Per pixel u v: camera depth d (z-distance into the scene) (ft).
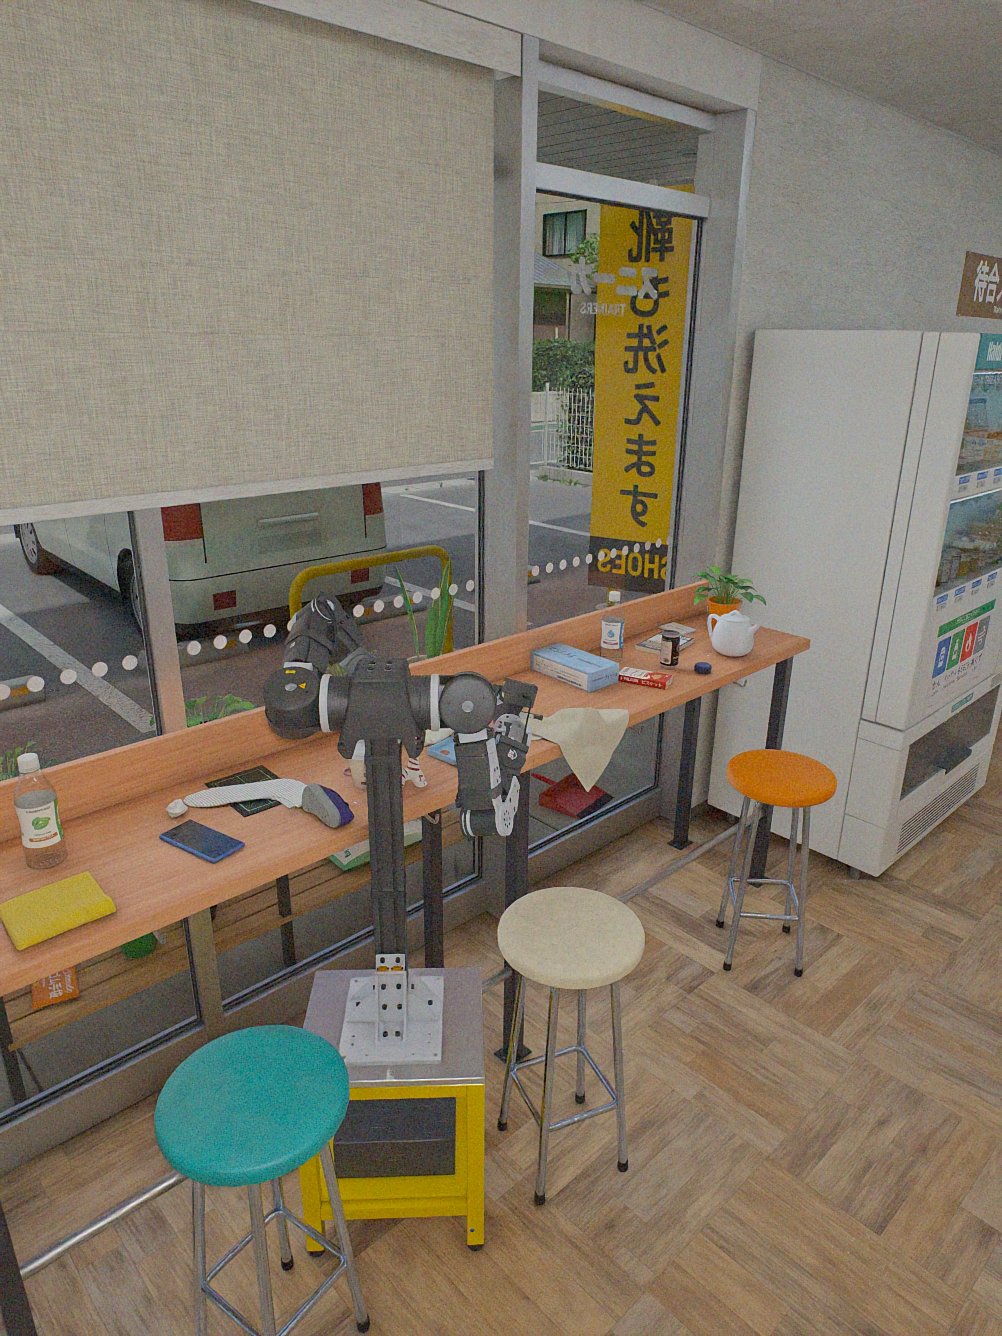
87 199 5.089
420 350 6.952
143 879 4.984
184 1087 4.706
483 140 6.861
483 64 6.435
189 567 15.790
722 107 8.585
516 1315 5.601
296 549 17.145
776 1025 8.052
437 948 8.190
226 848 5.242
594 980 5.641
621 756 13.240
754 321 9.583
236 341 5.914
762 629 9.524
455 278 7.011
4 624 18.745
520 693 5.822
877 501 8.924
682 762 10.559
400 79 6.250
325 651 5.396
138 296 5.417
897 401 8.554
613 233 10.750
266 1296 4.687
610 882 10.155
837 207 10.134
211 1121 4.504
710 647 8.935
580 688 7.822
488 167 6.959
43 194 4.931
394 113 6.284
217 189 5.580
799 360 9.177
